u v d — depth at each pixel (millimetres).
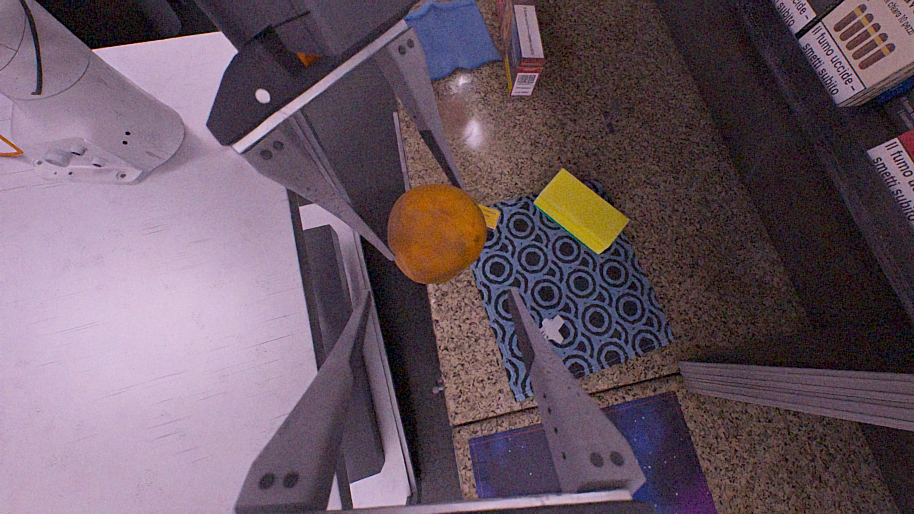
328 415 114
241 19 130
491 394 487
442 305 519
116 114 435
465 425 478
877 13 288
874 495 491
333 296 1065
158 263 467
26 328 428
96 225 475
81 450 395
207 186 507
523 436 473
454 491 1148
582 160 623
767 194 601
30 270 450
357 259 1210
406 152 598
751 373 403
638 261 566
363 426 962
